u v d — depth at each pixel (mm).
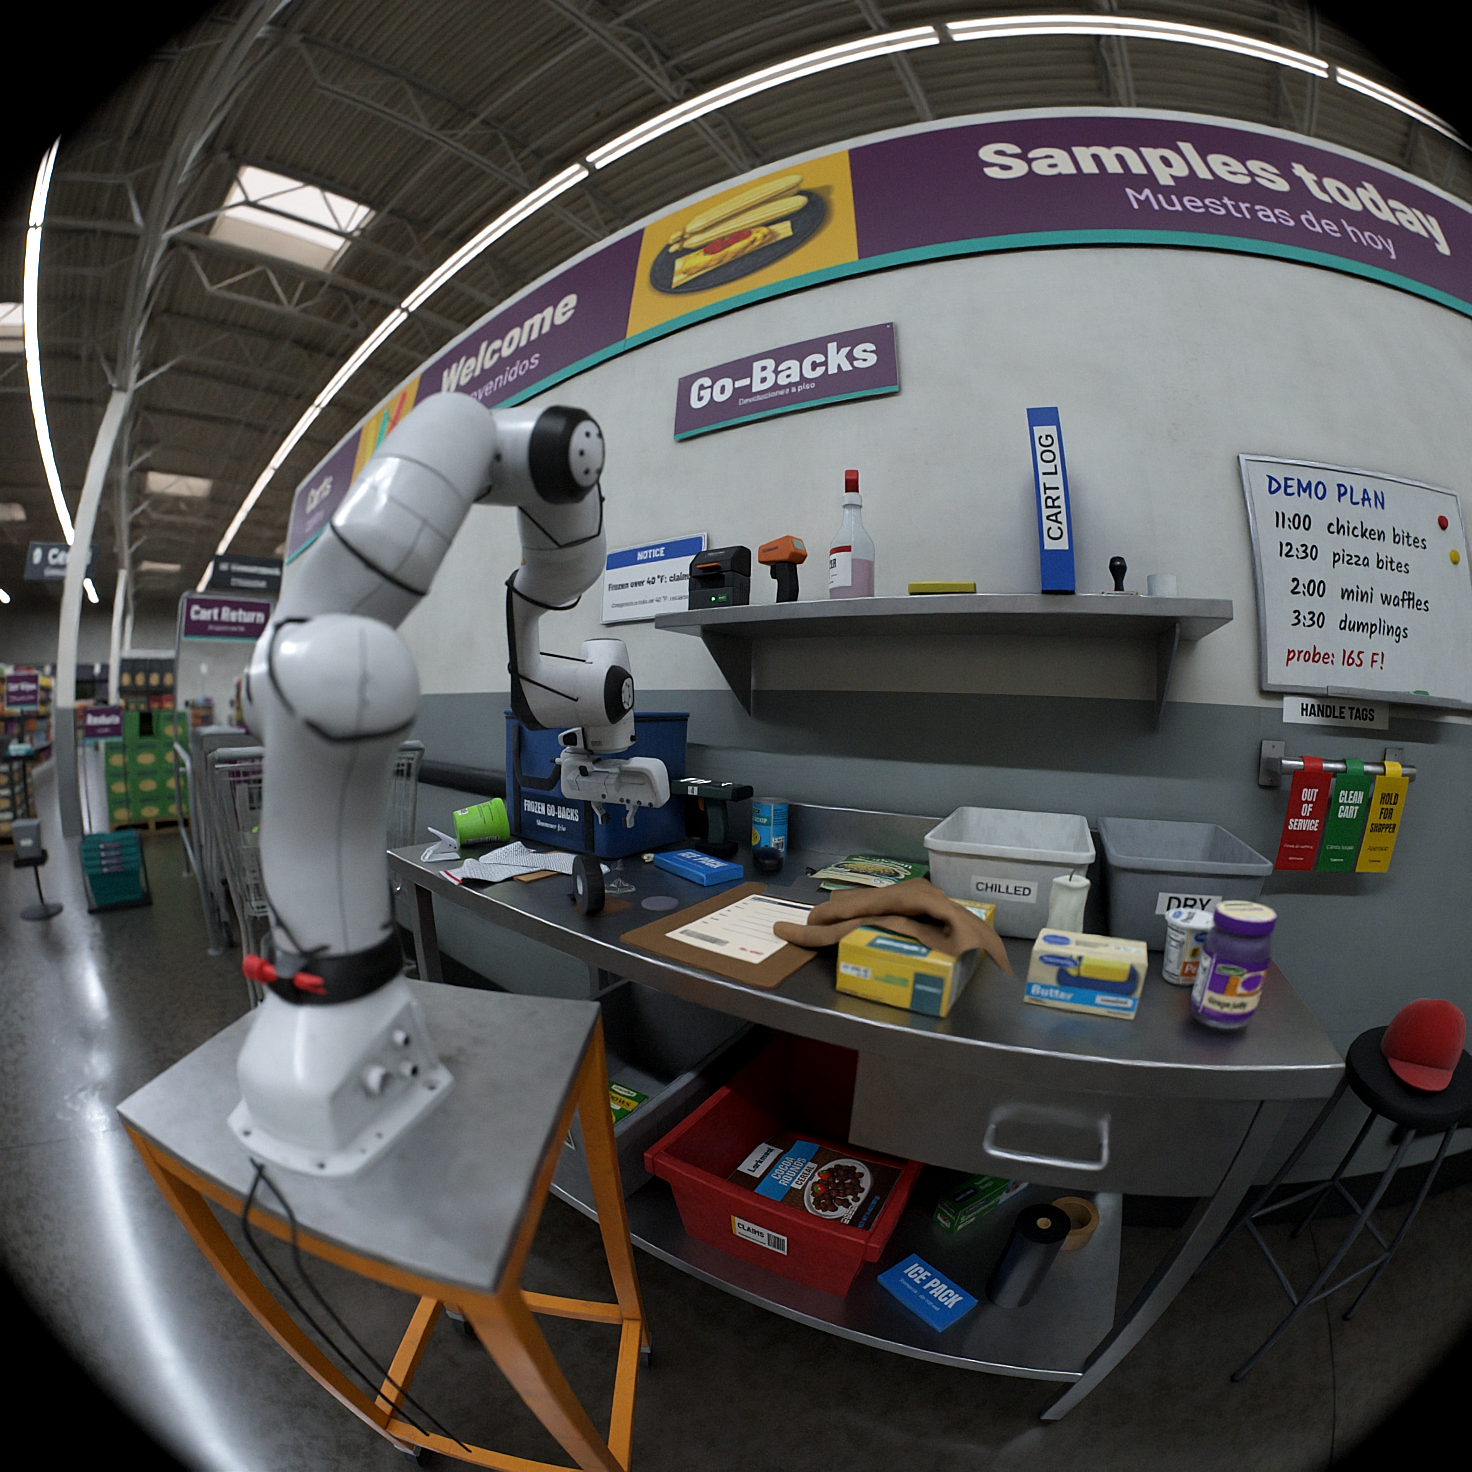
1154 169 644
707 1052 1252
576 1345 615
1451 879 508
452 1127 335
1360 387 539
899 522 1091
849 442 1131
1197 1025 414
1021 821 953
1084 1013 482
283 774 290
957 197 917
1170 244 694
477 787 1784
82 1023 835
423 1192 259
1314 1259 440
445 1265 203
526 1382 208
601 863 1045
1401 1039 411
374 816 357
